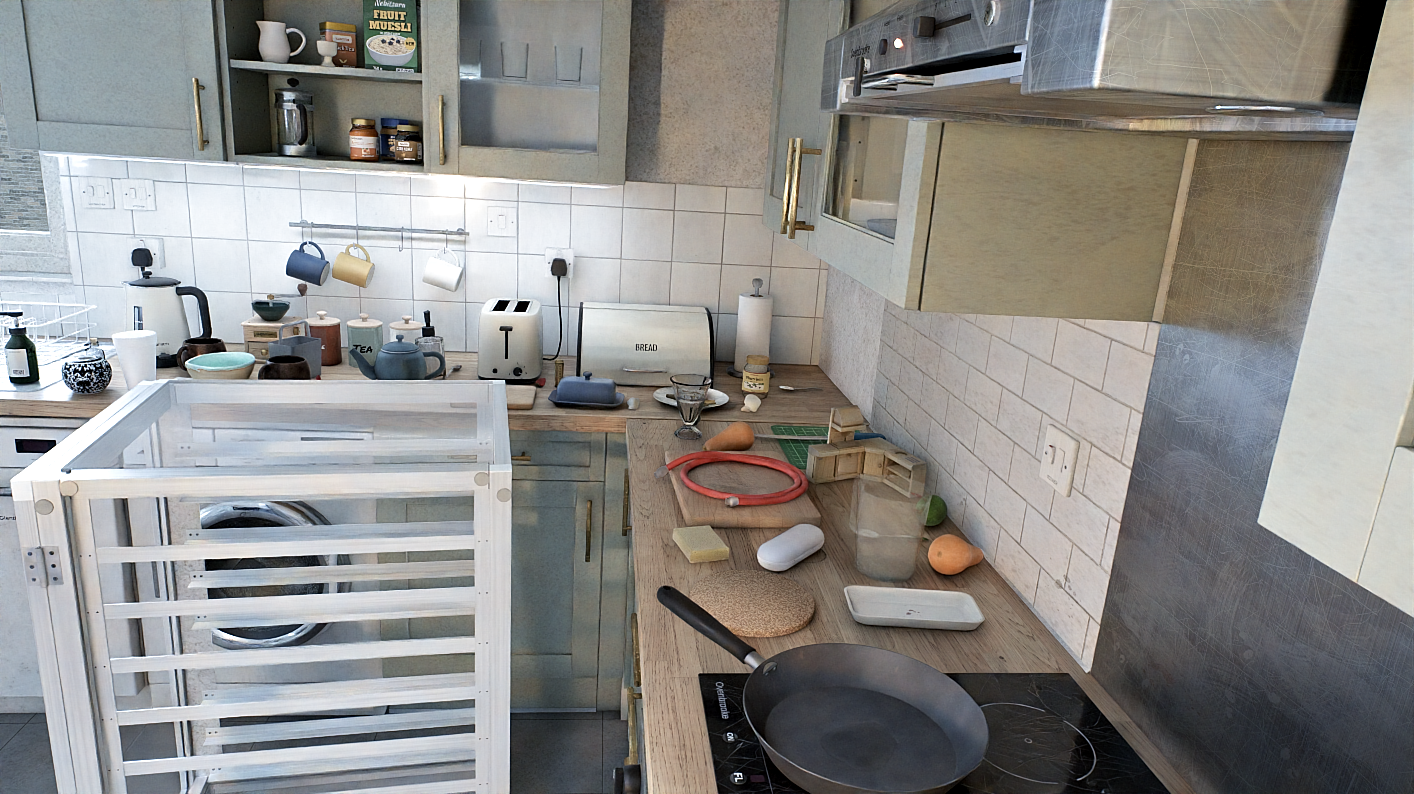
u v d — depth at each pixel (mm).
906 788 992
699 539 1543
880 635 1320
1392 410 419
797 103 1795
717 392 2462
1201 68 442
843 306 2629
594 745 2448
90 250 2591
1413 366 409
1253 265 967
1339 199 453
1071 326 1337
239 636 2340
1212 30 438
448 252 2692
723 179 2721
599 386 2302
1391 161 424
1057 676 1236
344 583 2337
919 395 1960
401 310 2725
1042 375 1419
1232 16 437
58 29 2171
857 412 1906
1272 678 921
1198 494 1043
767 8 2600
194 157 2271
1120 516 1196
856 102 908
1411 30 416
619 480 2335
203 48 2206
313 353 2388
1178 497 1079
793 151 1613
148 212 2579
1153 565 1123
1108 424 1232
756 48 2627
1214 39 439
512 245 2705
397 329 2507
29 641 2284
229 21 2239
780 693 1135
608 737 2484
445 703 2536
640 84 2623
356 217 2640
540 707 2570
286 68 2265
